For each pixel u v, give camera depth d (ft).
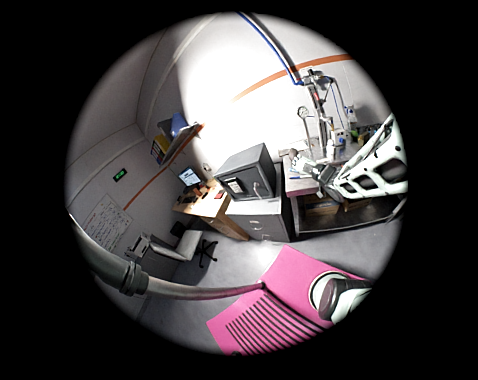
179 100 2.559
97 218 1.678
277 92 1.701
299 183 1.352
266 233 2.677
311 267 0.833
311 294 0.481
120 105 1.800
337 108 1.134
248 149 2.394
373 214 0.921
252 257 3.071
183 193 6.684
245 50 0.993
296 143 2.360
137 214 3.966
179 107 2.796
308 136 1.568
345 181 0.350
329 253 1.628
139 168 4.483
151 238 3.899
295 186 1.362
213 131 3.265
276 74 1.334
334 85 0.830
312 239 2.339
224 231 3.754
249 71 1.472
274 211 1.785
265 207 1.995
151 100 2.643
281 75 1.309
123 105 1.979
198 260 4.025
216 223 3.230
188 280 3.113
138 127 4.241
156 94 2.294
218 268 3.250
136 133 4.177
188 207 4.073
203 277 3.073
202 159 4.547
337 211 1.940
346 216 1.623
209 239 4.964
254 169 1.707
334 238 1.826
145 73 1.453
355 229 1.432
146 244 3.195
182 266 4.021
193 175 4.639
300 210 2.900
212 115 2.796
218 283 2.634
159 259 3.402
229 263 3.269
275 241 3.075
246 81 1.718
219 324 0.531
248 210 2.206
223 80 1.822
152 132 4.287
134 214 3.799
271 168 2.223
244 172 1.843
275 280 0.974
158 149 3.683
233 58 1.239
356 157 0.300
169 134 3.047
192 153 4.483
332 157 1.182
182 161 5.256
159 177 5.683
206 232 5.566
